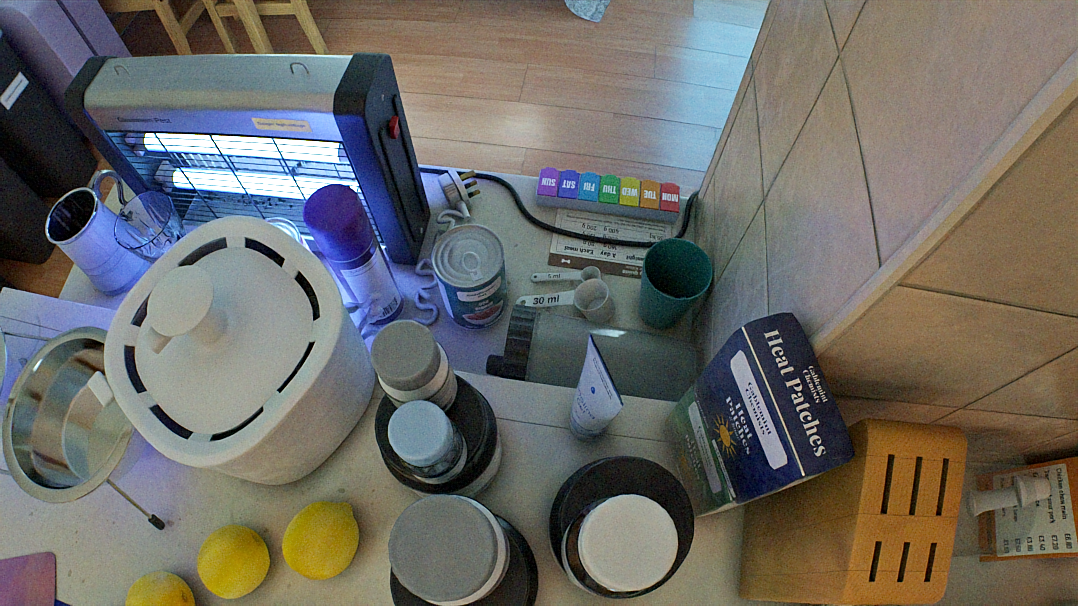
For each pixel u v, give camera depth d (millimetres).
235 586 417
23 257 1605
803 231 356
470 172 741
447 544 300
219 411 392
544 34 2084
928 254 221
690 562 476
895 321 276
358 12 2159
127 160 582
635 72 1997
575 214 747
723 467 393
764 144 464
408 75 1986
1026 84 151
